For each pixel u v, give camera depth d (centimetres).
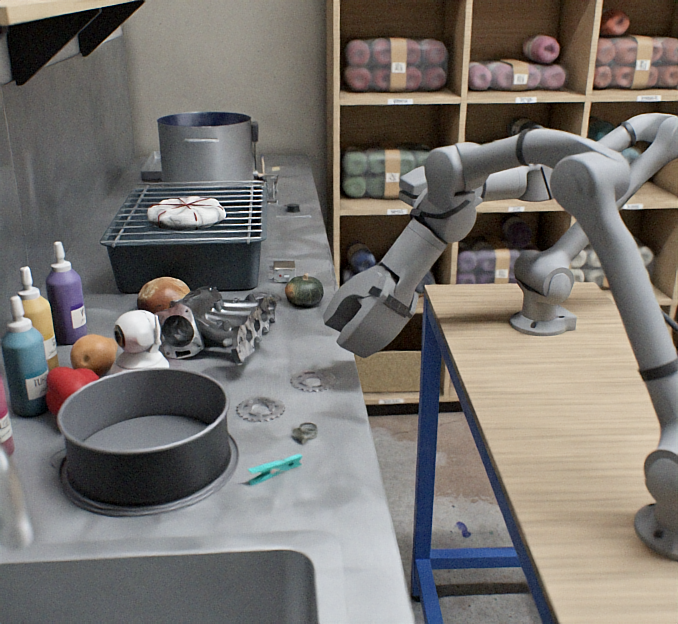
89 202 203.8
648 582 88.5
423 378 178.2
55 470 100.6
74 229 187.7
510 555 198.6
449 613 199.2
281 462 99.5
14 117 146.4
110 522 91.0
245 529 89.8
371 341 117.9
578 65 251.7
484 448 118.1
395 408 288.4
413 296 119.0
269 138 276.2
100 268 170.1
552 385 131.1
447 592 206.0
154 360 117.3
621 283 92.3
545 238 287.4
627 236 92.4
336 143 246.4
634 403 125.6
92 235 191.8
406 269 115.1
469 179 109.3
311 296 147.8
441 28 266.0
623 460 110.8
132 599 87.5
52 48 146.1
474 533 227.8
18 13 88.2
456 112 250.6
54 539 88.3
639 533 95.3
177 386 109.3
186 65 265.0
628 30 270.8
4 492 55.6
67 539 88.3
